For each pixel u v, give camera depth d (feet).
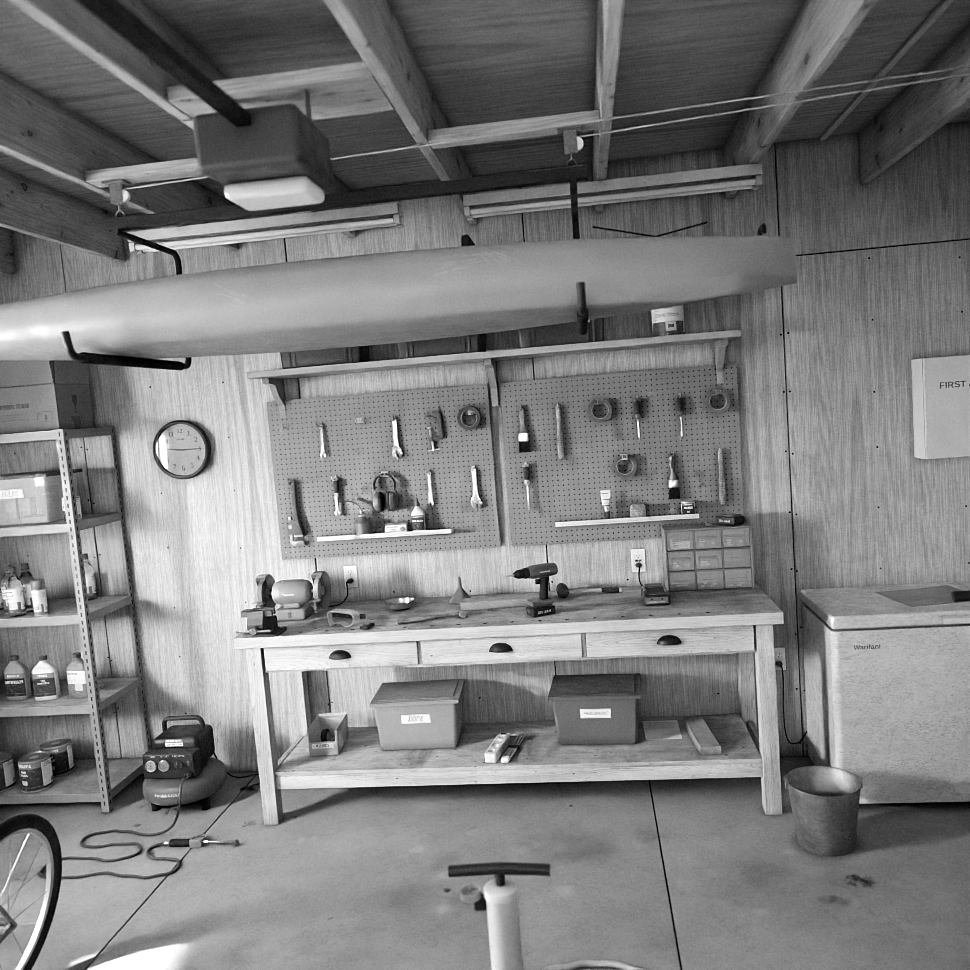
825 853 11.048
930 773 11.908
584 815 12.645
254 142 7.225
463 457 14.168
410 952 9.745
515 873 7.713
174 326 8.936
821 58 7.945
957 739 11.821
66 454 13.481
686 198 13.447
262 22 7.964
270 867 11.863
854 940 9.347
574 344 12.894
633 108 11.140
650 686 14.263
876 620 11.777
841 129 12.795
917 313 13.224
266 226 12.226
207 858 12.250
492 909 7.694
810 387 13.510
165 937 10.408
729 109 11.480
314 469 14.477
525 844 11.942
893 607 12.081
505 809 13.028
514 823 12.569
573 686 13.454
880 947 9.198
